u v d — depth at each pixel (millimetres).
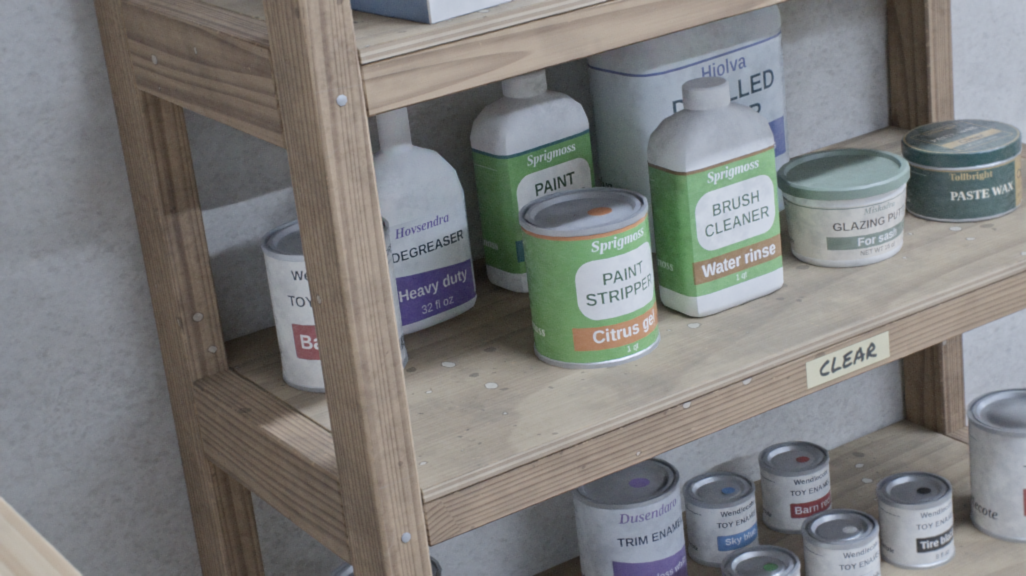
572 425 1555
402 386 1445
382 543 1471
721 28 1862
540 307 1663
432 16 1404
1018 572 1974
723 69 1873
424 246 1758
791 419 2235
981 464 2028
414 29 1397
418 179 1744
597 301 1636
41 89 1666
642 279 1653
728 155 1700
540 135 1801
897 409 2325
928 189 1889
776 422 2223
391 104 1387
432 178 1753
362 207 1391
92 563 1796
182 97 1558
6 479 1731
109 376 1761
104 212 1722
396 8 1432
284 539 1902
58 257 1709
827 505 2101
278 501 1630
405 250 1747
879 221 1794
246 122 1464
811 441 2260
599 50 1474
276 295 1665
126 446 1787
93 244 1724
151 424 1795
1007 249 1808
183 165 1678
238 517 1789
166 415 1801
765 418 2213
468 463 1511
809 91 2135
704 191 1695
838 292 1755
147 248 1728
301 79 1362
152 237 1709
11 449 1727
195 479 1793
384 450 1450
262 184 1799
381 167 1736
